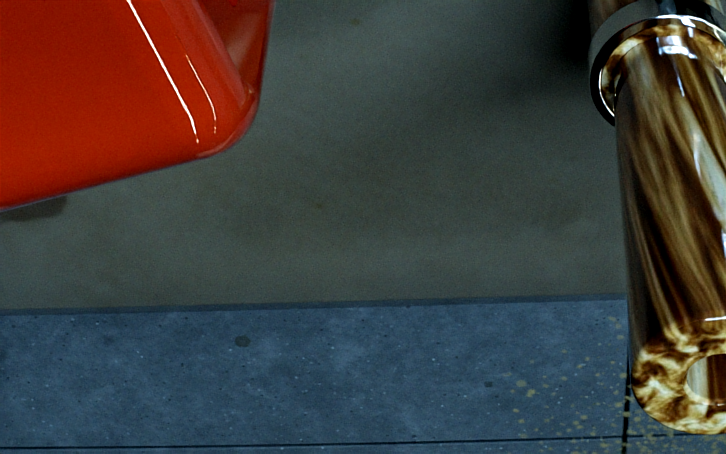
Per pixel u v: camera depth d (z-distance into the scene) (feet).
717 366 0.916
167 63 0.701
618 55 1.077
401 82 1.286
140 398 5.416
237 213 1.381
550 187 1.352
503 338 5.178
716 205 0.925
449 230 1.386
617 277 1.413
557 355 5.222
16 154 0.736
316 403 5.404
